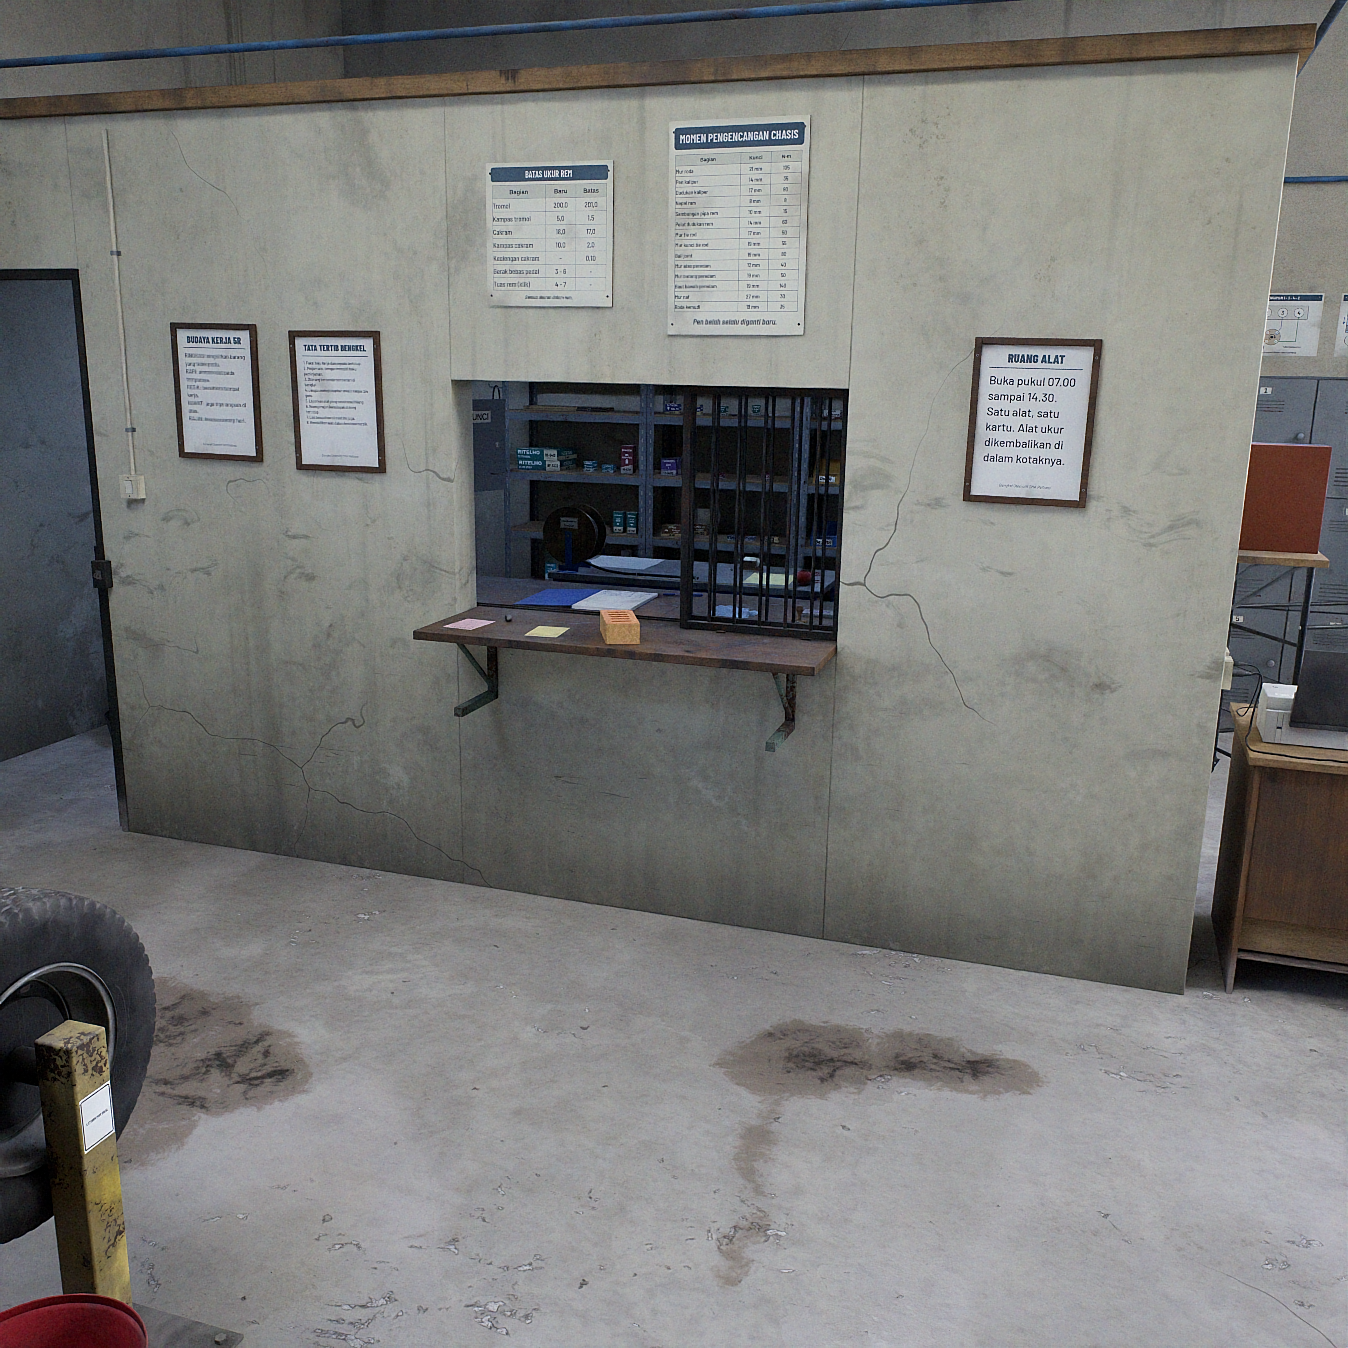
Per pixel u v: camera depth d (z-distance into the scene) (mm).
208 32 6637
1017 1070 3390
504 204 3919
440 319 4079
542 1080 3305
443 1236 2712
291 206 4155
